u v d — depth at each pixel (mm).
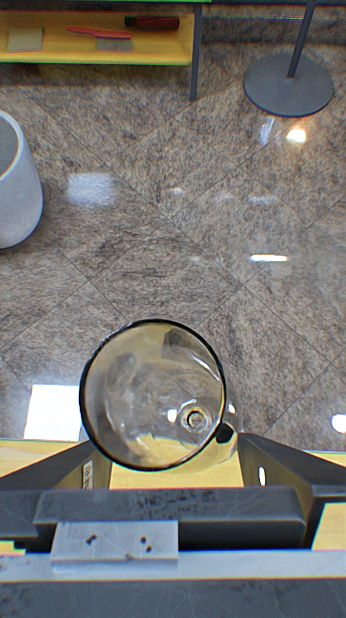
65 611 67
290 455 122
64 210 1614
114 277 1488
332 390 1310
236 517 76
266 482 126
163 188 1655
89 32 1702
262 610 67
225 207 1613
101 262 1514
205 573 72
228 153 1729
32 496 85
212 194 1640
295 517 76
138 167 1702
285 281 1474
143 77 1930
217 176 1678
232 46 2018
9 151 1485
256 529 77
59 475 100
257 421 1272
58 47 1763
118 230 1573
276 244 1540
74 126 1803
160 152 1735
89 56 1737
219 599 68
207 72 1941
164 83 1912
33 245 1548
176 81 1917
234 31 1978
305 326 1402
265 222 1582
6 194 1260
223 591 69
